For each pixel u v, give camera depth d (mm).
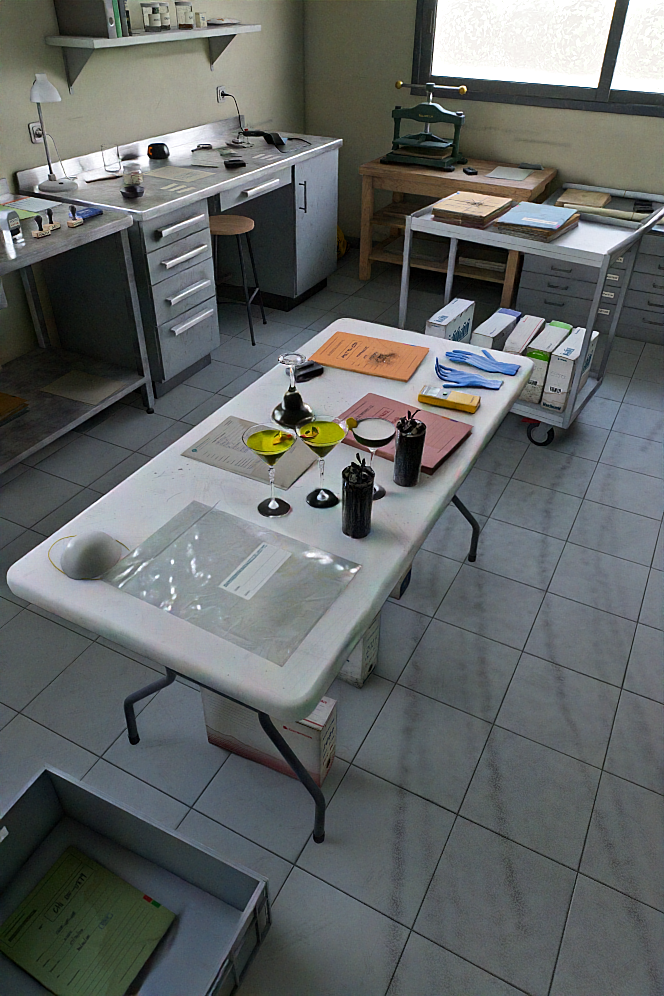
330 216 4322
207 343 3565
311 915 1584
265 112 4561
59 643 2205
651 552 2595
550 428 3070
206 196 3191
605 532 2683
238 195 3434
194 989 1452
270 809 1782
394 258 4661
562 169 4401
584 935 1560
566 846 1718
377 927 1567
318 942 1541
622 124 4126
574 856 1699
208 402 3433
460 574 2484
